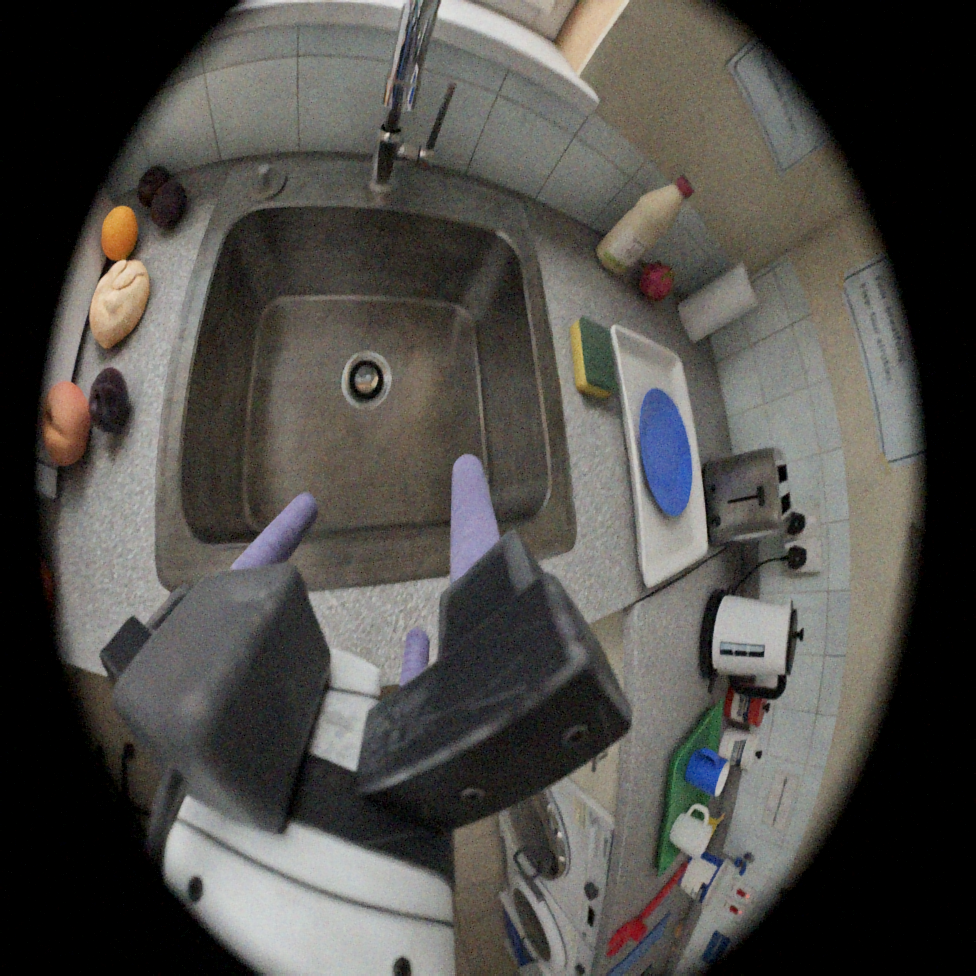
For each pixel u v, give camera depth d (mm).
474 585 65
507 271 451
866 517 292
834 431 380
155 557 179
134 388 179
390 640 281
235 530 308
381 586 286
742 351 630
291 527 126
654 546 457
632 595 425
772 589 556
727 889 390
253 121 212
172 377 204
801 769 337
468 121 320
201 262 222
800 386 466
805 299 406
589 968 377
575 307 455
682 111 251
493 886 1048
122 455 168
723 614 485
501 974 893
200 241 223
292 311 426
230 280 279
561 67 232
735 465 477
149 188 147
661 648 447
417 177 365
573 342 429
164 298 200
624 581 420
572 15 212
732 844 459
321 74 200
